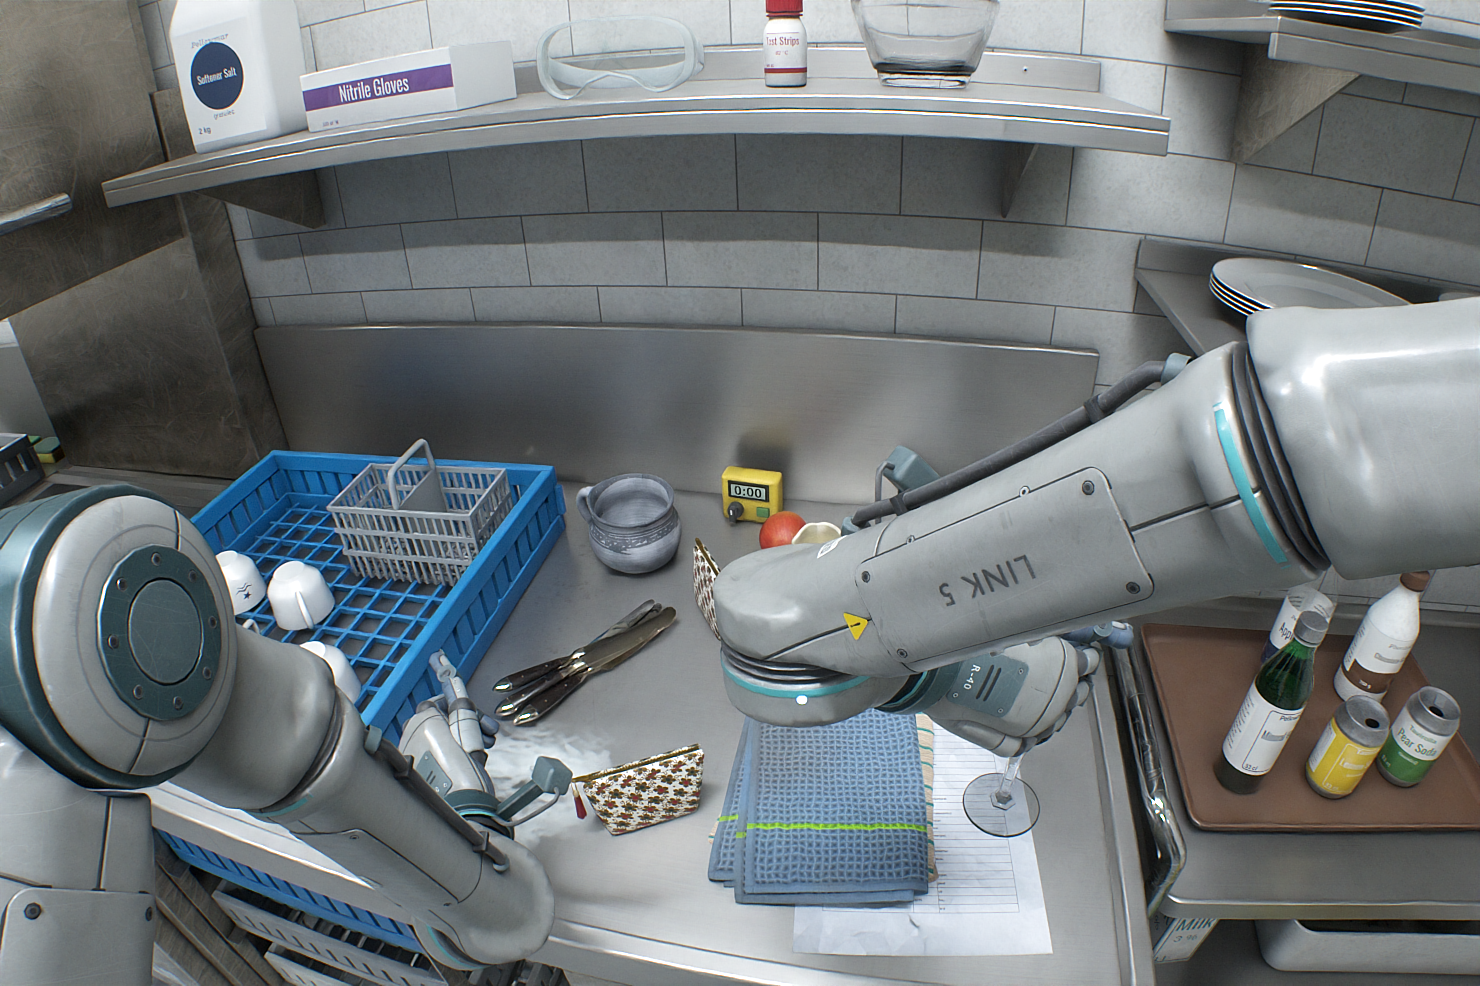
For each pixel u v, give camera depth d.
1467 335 0.135
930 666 0.294
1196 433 0.185
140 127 0.885
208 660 0.219
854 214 0.915
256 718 0.261
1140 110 0.570
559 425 1.146
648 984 0.576
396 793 0.344
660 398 1.086
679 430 1.108
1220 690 0.897
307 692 0.291
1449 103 0.660
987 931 0.577
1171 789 0.787
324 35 0.901
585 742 0.768
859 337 0.978
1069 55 0.759
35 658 0.161
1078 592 0.229
